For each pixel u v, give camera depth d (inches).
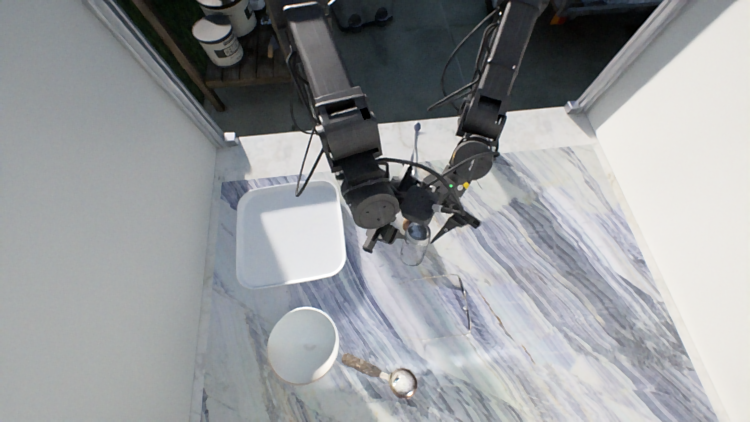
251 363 24.84
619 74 30.09
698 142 23.93
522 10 18.67
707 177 23.57
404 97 72.96
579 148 33.55
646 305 27.19
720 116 22.28
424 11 84.97
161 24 50.37
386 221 15.44
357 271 27.88
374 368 24.11
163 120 24.25
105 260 17.59
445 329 26.11
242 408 23.63
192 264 25.93
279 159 32.34
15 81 13.97
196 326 25.51
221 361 24.85
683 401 24.37
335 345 23.14
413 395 24.18
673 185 26.25
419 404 23.95
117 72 20.08
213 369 24.62
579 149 33.50
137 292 19.66
